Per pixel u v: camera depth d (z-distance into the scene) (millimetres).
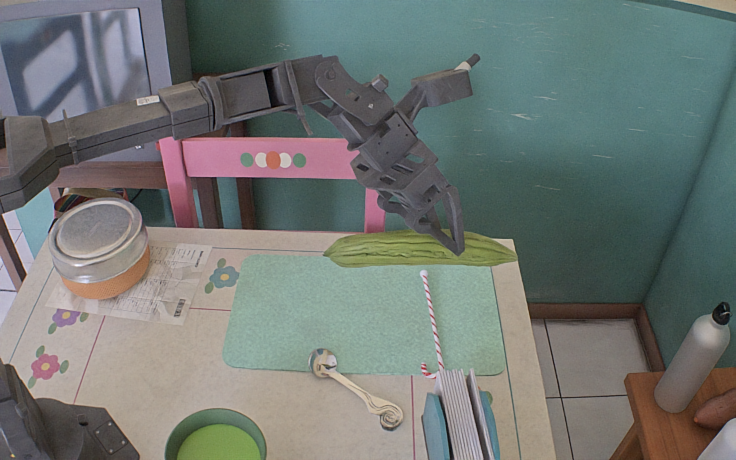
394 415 744
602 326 1875
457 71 565
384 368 800
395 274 932
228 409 670
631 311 1875
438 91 554
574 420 1609
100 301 859
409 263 620
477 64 1339
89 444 613
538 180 1549
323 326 849
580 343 1820
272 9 1250
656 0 1212
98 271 811
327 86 513
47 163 401
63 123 434
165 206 1605
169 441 630
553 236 1674
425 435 720
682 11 1224
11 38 871
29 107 963
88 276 813
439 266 949
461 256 612
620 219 1633
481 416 652
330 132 1459
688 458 1025
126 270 840
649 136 1452
